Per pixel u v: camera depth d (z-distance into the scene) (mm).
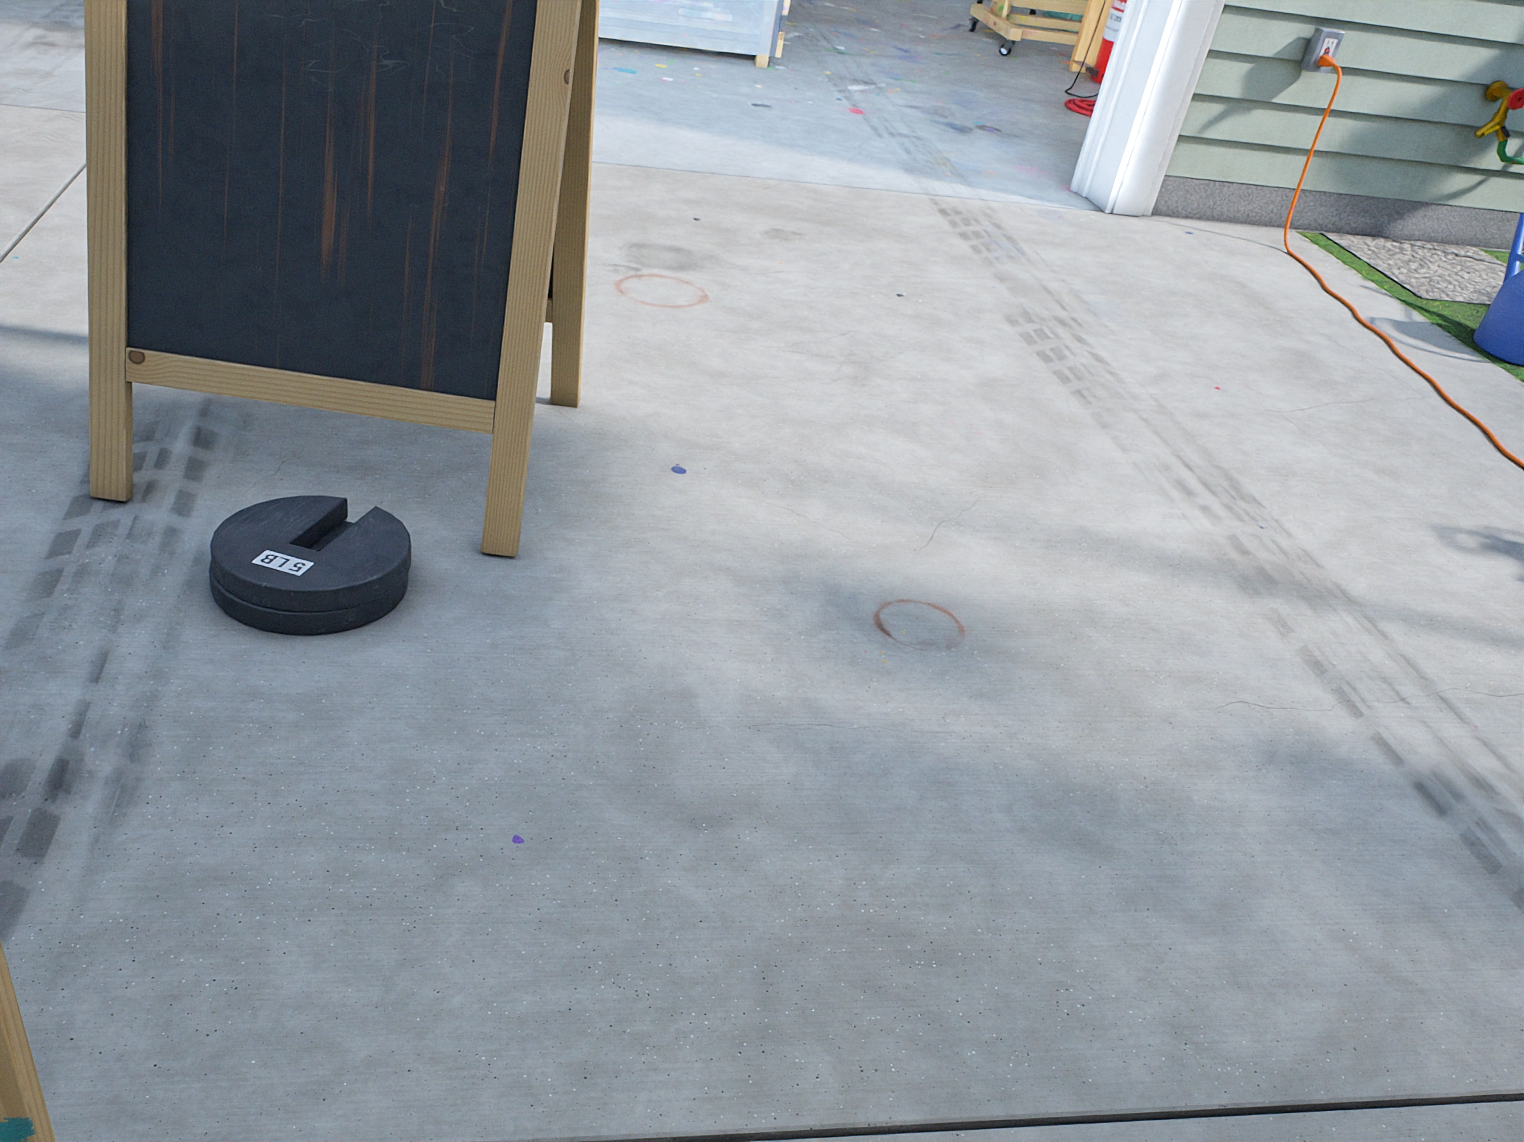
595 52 1666
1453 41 3469
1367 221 3747
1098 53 5216
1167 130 3467
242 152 1551
